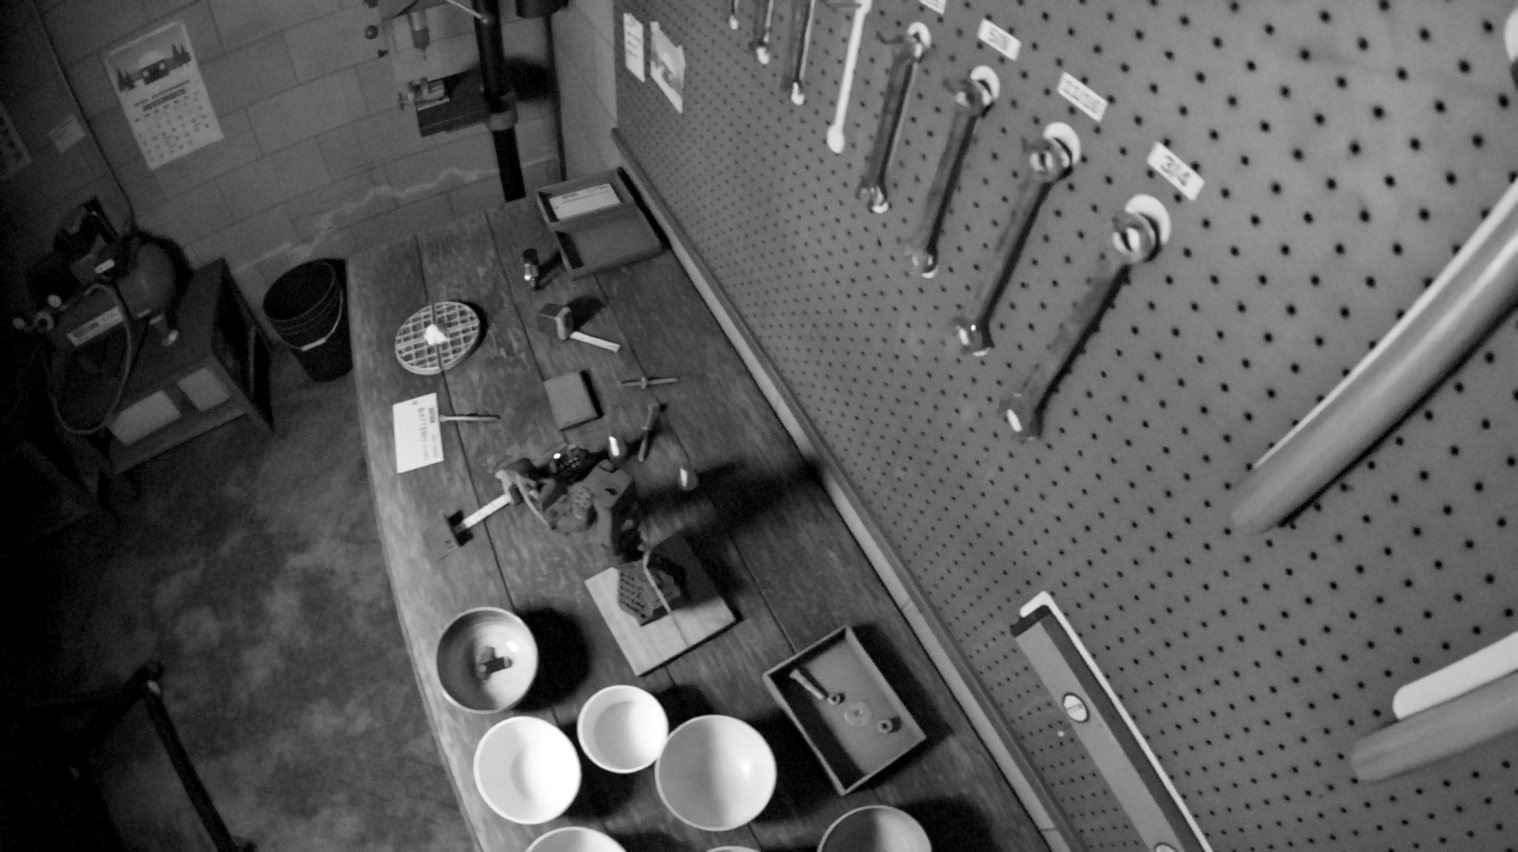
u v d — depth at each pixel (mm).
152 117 1255
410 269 1257
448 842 1375
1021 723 735
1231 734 431
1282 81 255
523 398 1108
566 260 1269
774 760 829
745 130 842
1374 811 301
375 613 1690
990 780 836
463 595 899
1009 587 675
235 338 1959
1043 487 575
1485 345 199
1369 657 302
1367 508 290
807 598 969
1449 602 243
